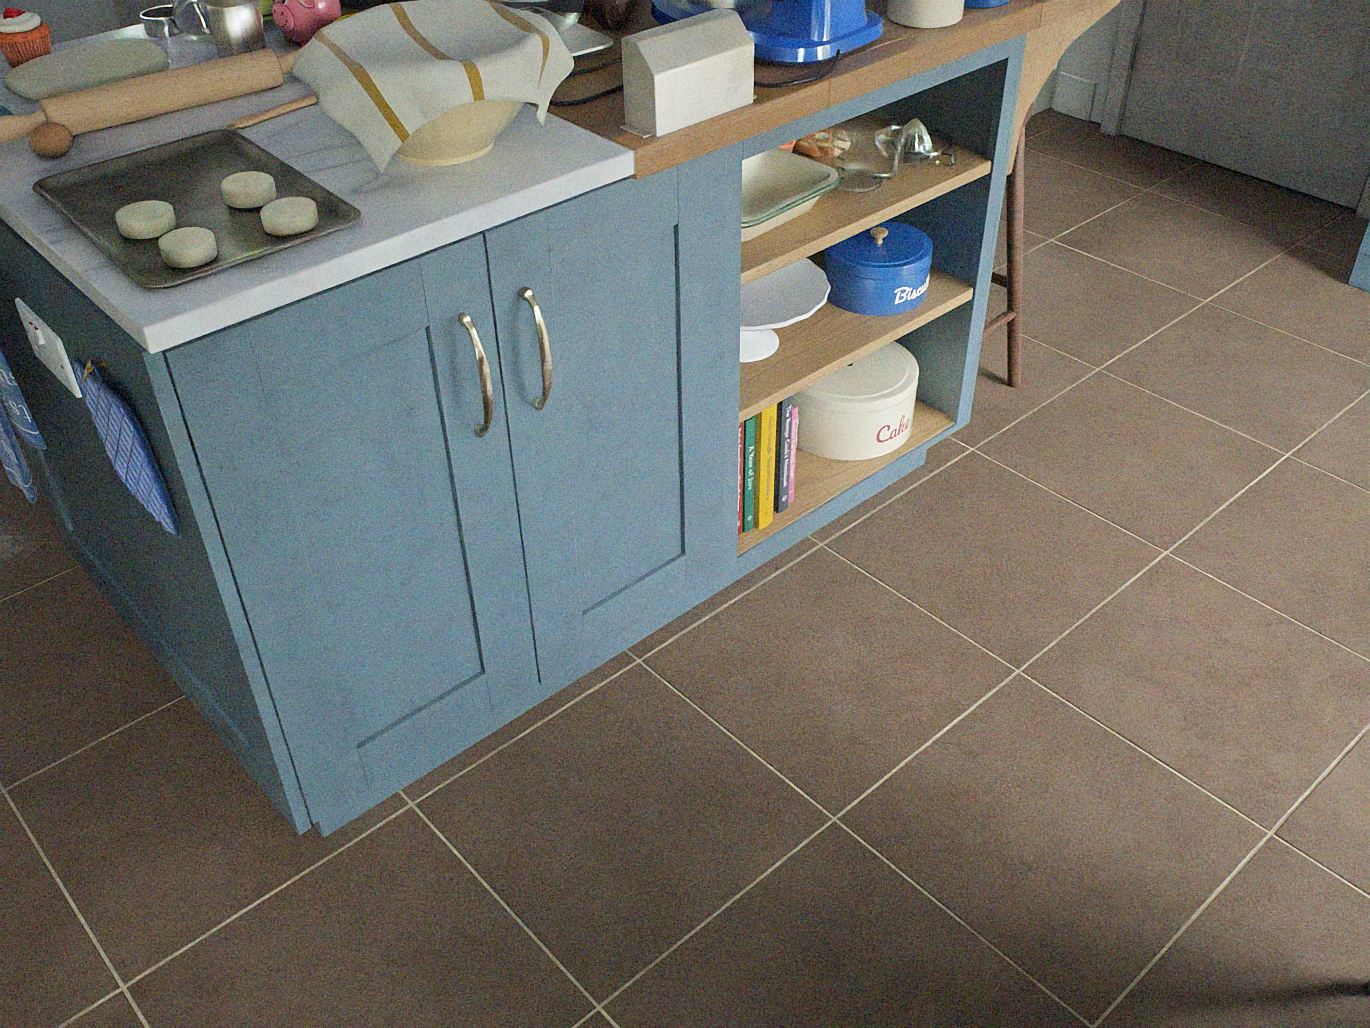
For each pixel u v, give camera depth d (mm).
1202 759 1978
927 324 2433
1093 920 1758
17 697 2116
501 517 1729
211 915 1784
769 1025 1644
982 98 2117
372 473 1551
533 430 1693
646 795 1938
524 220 1520
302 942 1748
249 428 1395
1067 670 2131
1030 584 2300
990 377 2840
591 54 1804
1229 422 2690
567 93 1702
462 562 1729
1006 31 1948
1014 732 2027
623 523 1926
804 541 2403
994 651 2169
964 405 2462
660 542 2011
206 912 1788
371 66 1393
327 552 1560
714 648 2184
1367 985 1663
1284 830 1871
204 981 1704
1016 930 1748
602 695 2102
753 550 2194
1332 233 3364
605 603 1975
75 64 1753
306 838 1884
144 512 1636
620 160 1542
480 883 1819
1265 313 3043
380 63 1398
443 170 1512
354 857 1857
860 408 2314
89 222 1412
